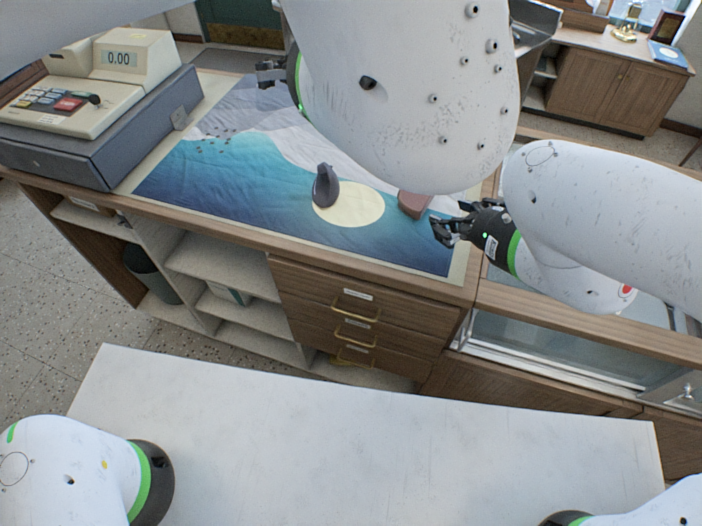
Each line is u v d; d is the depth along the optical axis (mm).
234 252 1137
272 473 574
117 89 885
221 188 865
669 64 1979
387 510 542
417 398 641
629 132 2444
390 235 778
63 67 922
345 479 568
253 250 1140
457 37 142
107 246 1375
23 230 2024
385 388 1406
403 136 167
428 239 771
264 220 806
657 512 353
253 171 898
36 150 803
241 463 582
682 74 1987
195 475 571
